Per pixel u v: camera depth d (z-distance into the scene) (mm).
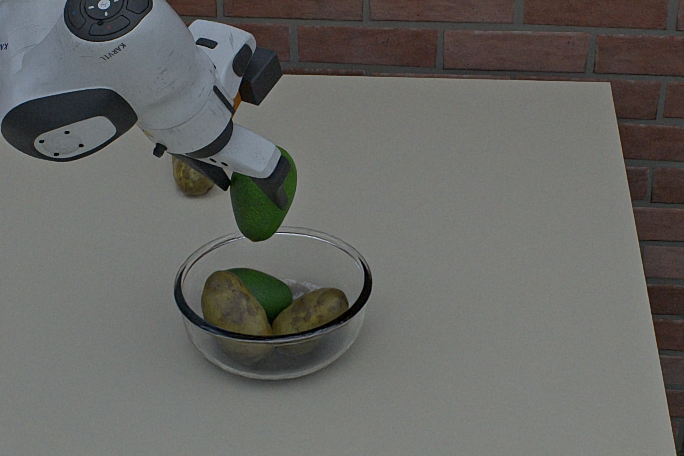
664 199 2129
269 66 1258
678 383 2334
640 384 1383
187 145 1191
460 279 1543
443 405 1361
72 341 1458
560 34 1993
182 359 1429
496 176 1731
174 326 1477
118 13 1066
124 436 1330
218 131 1196
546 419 1341
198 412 1358
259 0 2014
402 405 1362
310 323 1372
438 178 1729
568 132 1823
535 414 1347
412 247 1598
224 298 1378
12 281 1553
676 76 2013
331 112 1881
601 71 2018
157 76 1101
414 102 1902
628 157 2096
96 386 1394
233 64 1201
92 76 1088
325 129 1841
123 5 1069
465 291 1523
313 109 1890
